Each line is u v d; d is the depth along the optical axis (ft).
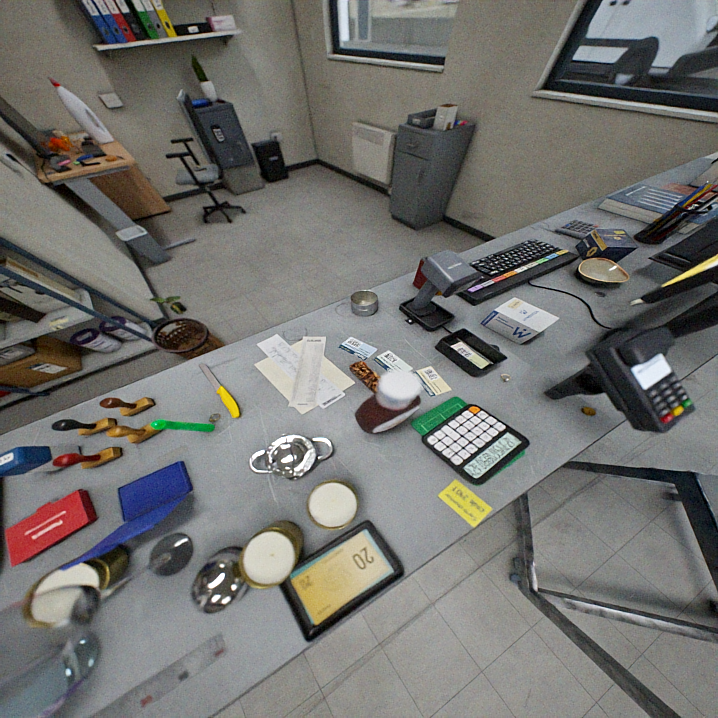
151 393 1.509
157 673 0.874
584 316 1.675
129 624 0.948
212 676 0.865
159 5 5.575
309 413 1.387
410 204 6.828
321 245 7.309
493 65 4.562
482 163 5.776
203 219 8.245
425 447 1.255
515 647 2.758
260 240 7.623
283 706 2.610
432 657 2.747
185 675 0.868
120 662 0.894
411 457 1.231
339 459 1.243
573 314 1.689
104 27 5.493
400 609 2.971
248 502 1.157
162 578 1.019
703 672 2.596
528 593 2.740
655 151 3.806
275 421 1.371
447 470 1.191
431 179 6.080
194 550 1.066
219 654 0.892
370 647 2.812
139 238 6.355
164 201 8.561
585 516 3.384
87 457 1.194
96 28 5.656
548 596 2.718
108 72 6.394
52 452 1.209
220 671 0.870
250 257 7.151
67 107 5.537
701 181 2.463
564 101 4.184
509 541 3.276
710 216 2.064
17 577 1.045
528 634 2.807
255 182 9.374
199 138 6.177
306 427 1.343
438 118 5.039
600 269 1.877
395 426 1.235
